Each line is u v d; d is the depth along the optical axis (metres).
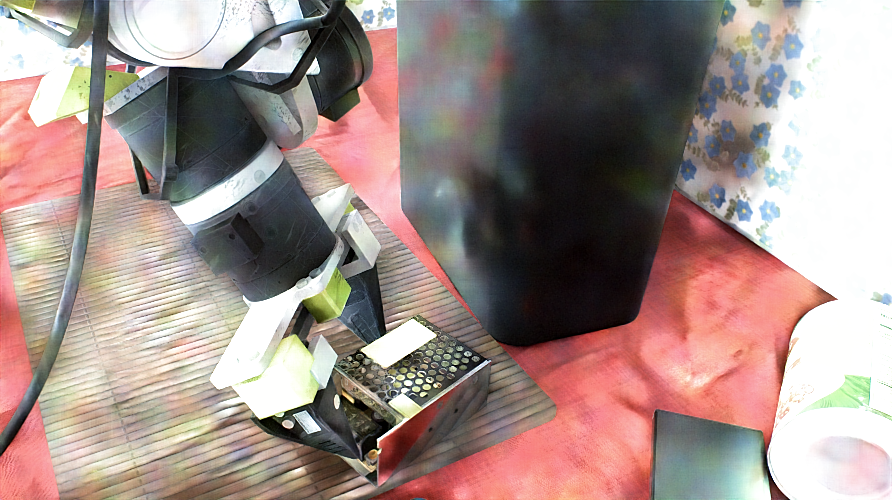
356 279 0.439
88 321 0.501
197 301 0.524
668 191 0.478
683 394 0.479
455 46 0.463
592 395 0.474
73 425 0.427
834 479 0.393
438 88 0.504
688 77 0.433
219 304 0.523
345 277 0.439
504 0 0.392
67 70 0.306
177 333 0.496
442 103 0.503
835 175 0.548
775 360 0.509
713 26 0.422
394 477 0.410
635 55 0.413
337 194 0.450
